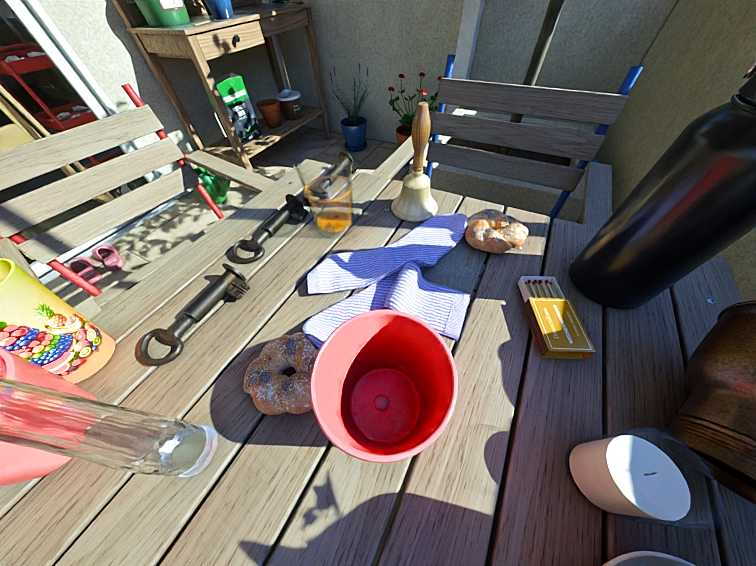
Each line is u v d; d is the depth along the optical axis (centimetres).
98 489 22.7
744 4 67.9
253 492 22.1
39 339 24.0
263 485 22.3
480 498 21.1
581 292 32.8
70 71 126.2
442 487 21.7
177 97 159.3
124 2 127.1
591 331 29.7
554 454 22.7
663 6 116.6
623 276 27.9
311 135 242.7
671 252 24.0
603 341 29.7
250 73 199.2
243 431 25.0
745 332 19.3
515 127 71.1
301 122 201.6
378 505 21.2
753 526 19.4
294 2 167.9
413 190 40.6
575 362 27.6
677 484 17.3
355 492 21.8
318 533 20.3
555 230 40.5
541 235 40.0
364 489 21.8
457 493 21.4
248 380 25.8
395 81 190.1
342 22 179.5
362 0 165.7
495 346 29.2
